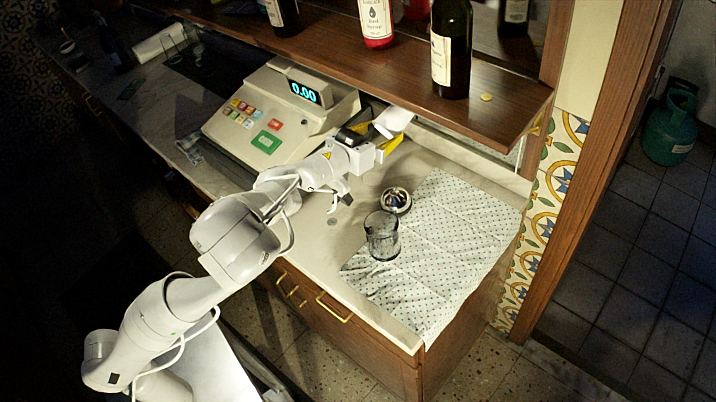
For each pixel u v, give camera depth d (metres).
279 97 1.201
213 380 0.982
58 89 2.865
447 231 1.075
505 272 1.373
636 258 1.876
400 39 0.991
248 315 1.994
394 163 1.239
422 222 1.102
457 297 0.969
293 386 1.757
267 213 0.589
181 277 0.671
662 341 1.614
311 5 1.160
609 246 1.941
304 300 1.457
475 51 0.915
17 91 2.623
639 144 2.297
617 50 0.679
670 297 1.725
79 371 1.896
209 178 1.306
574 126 0.871
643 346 1.620
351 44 1.004
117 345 0.647
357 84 0.922
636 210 2.036
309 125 1.136
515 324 1.621
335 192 1.020
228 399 0.949
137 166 2.439
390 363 1.225
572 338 1.707
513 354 1.712
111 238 2.403
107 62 1.904
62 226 2.525
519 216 1.079
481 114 0.800
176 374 1.000
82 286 2.212
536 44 0.795
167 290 0.615
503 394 1.618
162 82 1.694
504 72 0.869
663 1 0.568
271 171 0.859
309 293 1.314
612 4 0.640
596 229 2.009
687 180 2.093
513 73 0.865
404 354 1.041
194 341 1.051
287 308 1.992
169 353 1.037
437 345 1.084
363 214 1.144
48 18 2.526
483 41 0.881
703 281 1.733
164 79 1.706
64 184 2.774
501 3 0.787
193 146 1.397
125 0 1.888
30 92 2.704
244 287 2.091
